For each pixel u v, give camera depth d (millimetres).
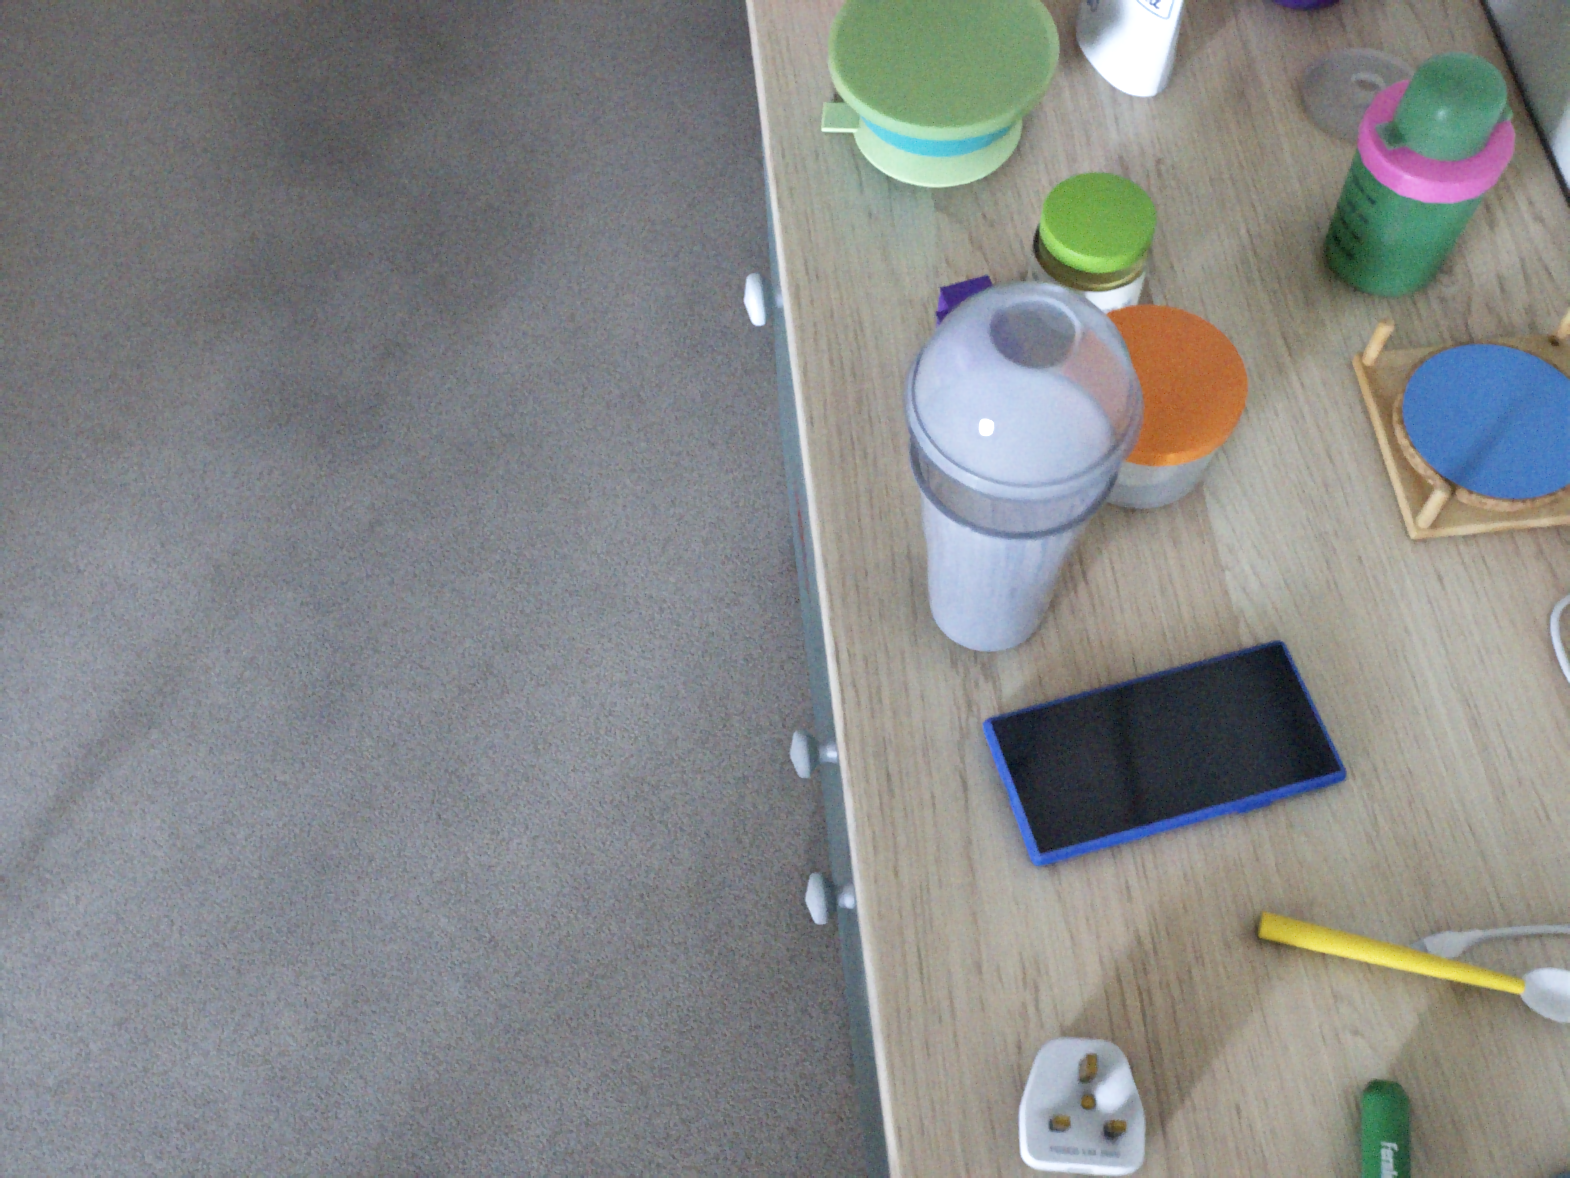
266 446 1807
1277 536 788
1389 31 944
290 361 1862
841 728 751
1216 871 710
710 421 1796
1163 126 917
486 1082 1464
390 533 1745
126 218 1977
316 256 1934
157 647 1692
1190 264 869
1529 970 683
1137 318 776
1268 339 844
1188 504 799
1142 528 793
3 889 1573
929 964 696
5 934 1551
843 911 1235
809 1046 1467
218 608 1711
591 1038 1479
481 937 1529
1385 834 714
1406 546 782
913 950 699
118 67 2101
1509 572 773
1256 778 719
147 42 2120
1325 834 715
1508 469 779
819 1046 1466
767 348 1840
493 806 1591
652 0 2115
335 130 2031
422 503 1762
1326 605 769
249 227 1961
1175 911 702
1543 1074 663
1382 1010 678
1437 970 671
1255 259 869
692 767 1601
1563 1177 629
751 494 1748
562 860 1561
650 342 1851
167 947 1538
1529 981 669
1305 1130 657
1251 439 815
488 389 1830
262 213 1971
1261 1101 663
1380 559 779
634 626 1678
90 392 1854
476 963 1517
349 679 1664
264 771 1620
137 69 2098
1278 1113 660
